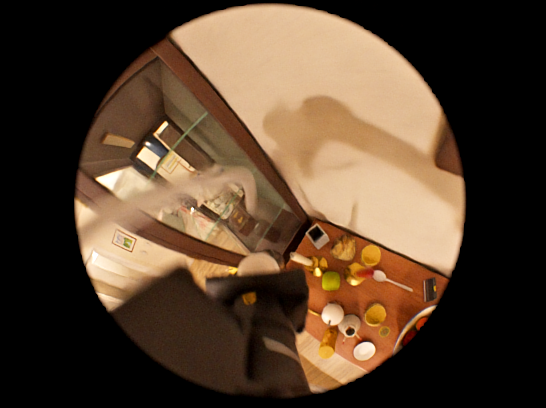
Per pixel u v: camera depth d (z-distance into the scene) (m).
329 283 0.375
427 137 0.071
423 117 0.061
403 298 0.229
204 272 2.027
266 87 0.173
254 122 0.287
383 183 0.192
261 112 0.241
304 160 0.312
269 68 0.134
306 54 0.091
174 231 0.262
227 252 0.401
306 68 0.111
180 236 0.276
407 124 0.084
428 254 0.197
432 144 0.070
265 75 0.150
